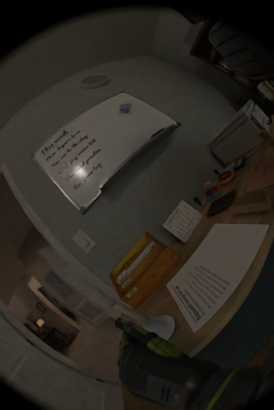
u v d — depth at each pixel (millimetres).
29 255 2032
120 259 582
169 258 416
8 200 1130
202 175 688
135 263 483
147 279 401
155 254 456
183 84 789
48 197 544
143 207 617
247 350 177
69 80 602
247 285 149
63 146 560
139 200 617
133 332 110
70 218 558
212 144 621
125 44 492
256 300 182
